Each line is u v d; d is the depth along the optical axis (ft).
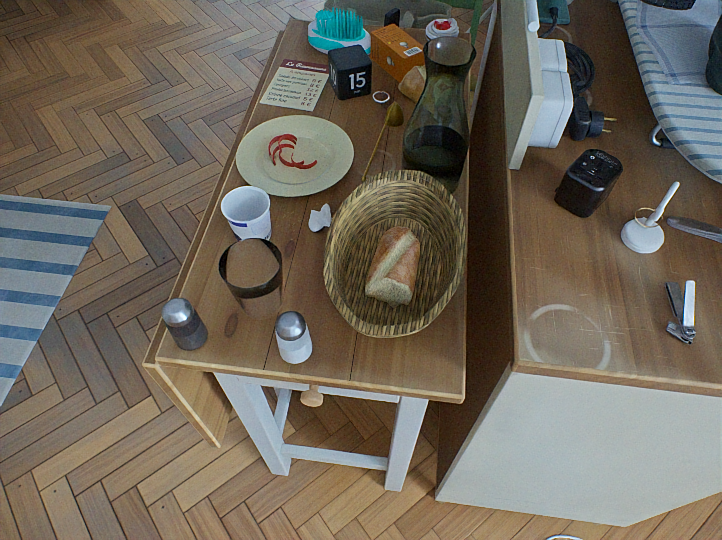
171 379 2.313
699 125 1.944
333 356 2.090
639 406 1.936
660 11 2.414
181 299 1.945
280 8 8.254
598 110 2.444
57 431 4.320
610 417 2.058
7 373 4.603
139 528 3.900
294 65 3.238
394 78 3.177
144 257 5.373
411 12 3.723
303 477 4.120
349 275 2.292
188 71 7.259
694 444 2.179
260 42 7.691
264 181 2.591
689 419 1.974
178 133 6.500
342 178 2.675
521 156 2.144
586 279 1.882
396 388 2.015
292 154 2.710
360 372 2.051
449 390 2.010
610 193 2.132
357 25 3.220
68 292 5.118
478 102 3.746
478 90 3.842
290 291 2.270
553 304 1.819
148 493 4.044
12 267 5.273
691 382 1.655
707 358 1.702
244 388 2.594
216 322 2.178
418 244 2.240
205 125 6.592
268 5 8.305
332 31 3.255
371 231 2.434
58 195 5.873
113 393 4.515
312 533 3.888
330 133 2.803
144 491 4.052
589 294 1.844
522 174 2.193
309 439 4.295
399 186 2.384
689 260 1.935
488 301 2.455
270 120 2.847
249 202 2.397
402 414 2.599
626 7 2.446
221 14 8.138
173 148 6.339
